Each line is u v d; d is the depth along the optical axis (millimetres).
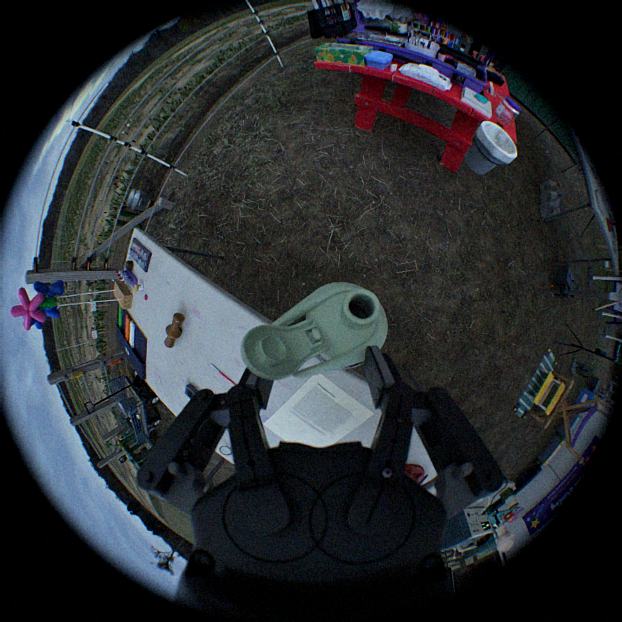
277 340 105
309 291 1185
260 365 92
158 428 2144
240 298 1314
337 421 458
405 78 229
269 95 1000
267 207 1176
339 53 207
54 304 237
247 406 70
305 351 119
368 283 1091
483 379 939
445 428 51
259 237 1219
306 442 494
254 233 1224
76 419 740
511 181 625
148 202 1411
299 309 128
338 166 1019
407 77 224
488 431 932
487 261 851
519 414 809
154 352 632
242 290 1301
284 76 905
